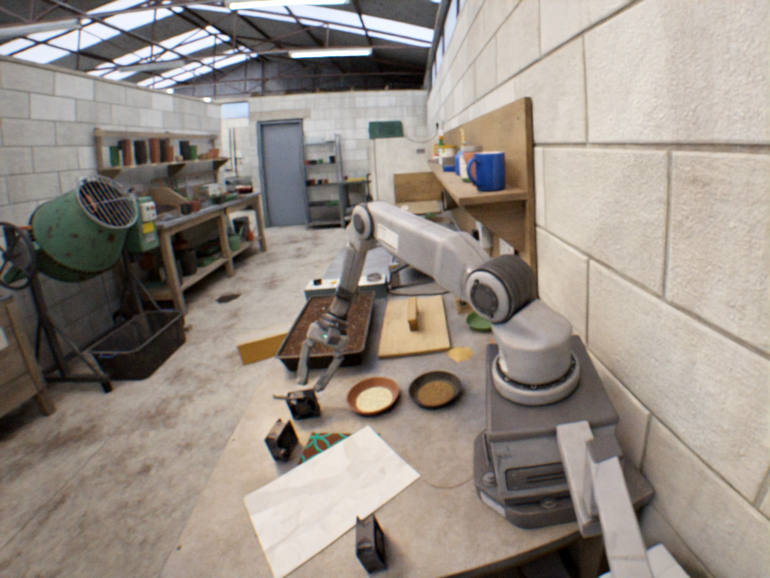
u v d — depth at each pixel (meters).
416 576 0.240
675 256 0.370
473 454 0.426
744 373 0.271
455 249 0.432
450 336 0.860
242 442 0.381
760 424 0.243
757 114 0.262
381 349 0.750
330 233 4.893
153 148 2.058
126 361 1.039
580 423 0.328
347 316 0.615
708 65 0.309
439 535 0.304
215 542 0.204
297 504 0.300
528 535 0.314
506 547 0.294
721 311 0.304
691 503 0.309
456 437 0.502
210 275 2.769
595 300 0.556
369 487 0.364
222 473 0.307
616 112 0.472
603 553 0.367
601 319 0.539
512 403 0.365
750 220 0.274
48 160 1.074
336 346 0.566
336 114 5.444
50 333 0.766
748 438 0.253
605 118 0.500
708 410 0.309
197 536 0.201
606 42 0.478
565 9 0.593
